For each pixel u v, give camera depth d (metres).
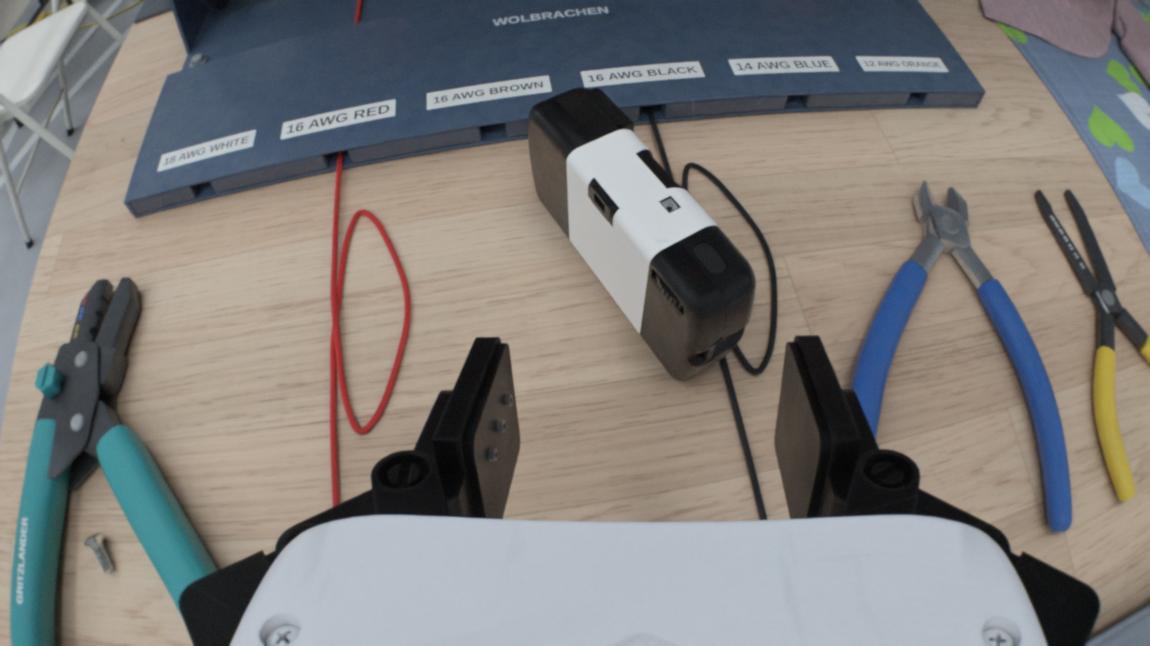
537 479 0.239
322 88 0.322
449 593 0.071
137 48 0.385
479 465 0.123
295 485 0.237
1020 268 0.282
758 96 0.314
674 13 0.346
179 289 0.281
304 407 0.253
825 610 0.065
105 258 0.292
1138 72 0.375
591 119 0.248
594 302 0.274
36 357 0.263
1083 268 0.275
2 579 0.205
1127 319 0.258
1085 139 0.328
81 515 0.225
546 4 0.351
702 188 0.303
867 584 0.068
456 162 0.312
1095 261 0.279
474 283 0.279
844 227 0.292
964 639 0.059
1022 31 0.381
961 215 0.285
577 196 0.251
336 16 0.374
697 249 0.219
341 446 0.245
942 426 0.245
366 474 0.240
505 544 0.078
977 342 0.263
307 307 0.275
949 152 0.318
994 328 0.266
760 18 0.346
